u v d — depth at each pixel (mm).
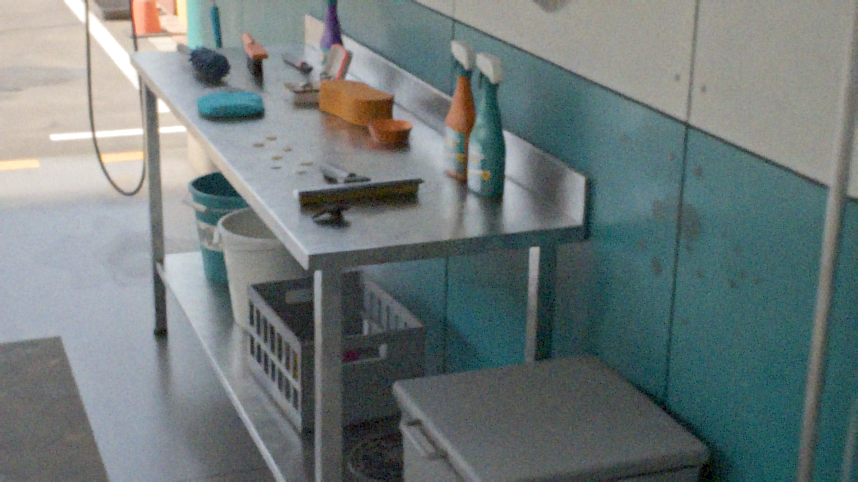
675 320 2314
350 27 3799
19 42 8519
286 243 2515
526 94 2777
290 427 3125
